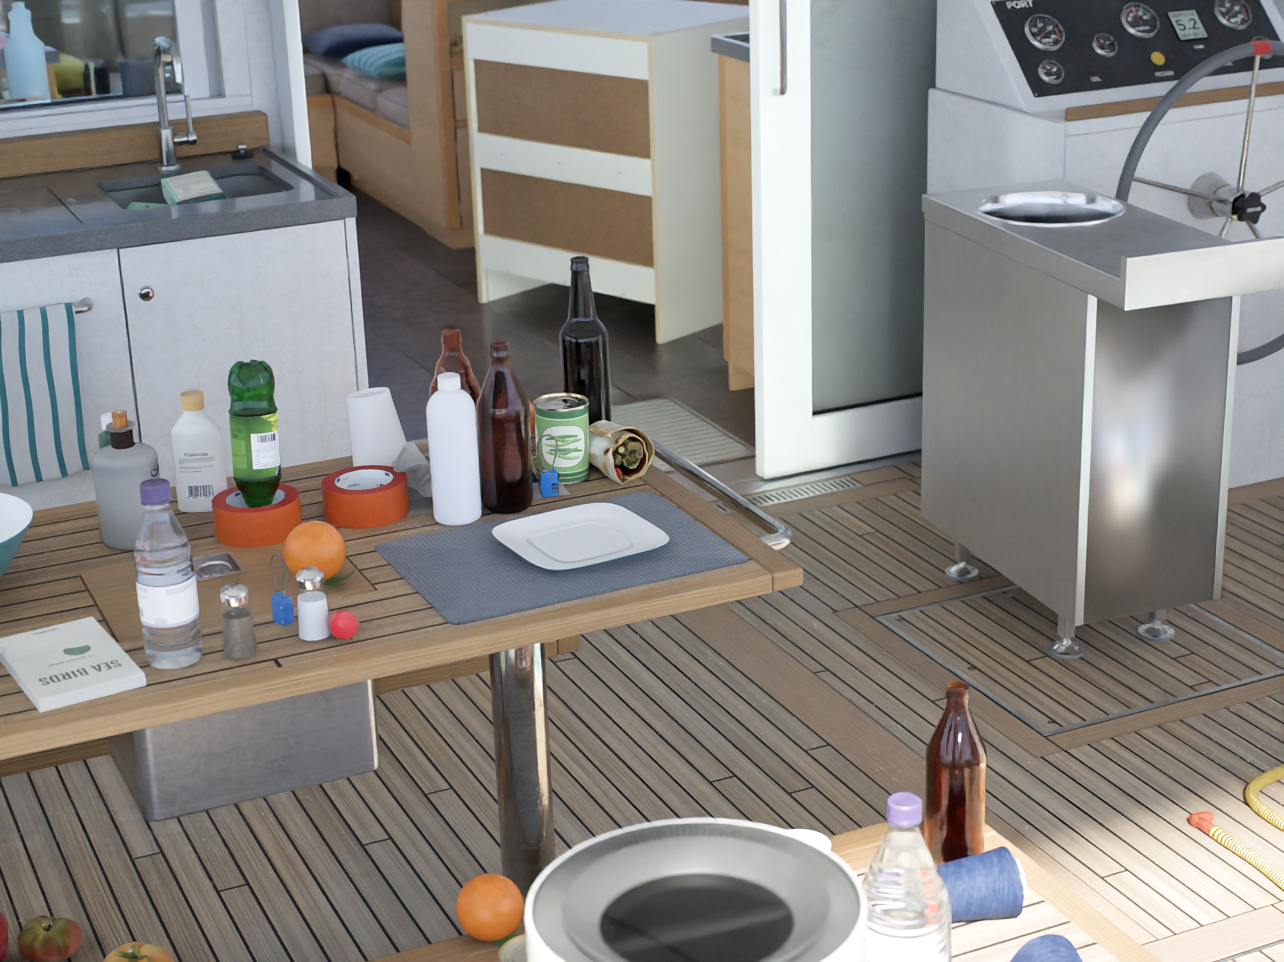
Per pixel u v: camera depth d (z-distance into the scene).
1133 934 3.207
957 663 4.112
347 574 2.685
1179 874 3.363
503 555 2.721
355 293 3.935
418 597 2.610
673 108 6.012
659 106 5.967
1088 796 3.607
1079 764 3.715
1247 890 3.313
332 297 3.919
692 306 6.255
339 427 4.001
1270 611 4.293
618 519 2.796
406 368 6.038
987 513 4.241
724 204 5.592
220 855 3.513
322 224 3.869
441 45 7.037
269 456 2.771
